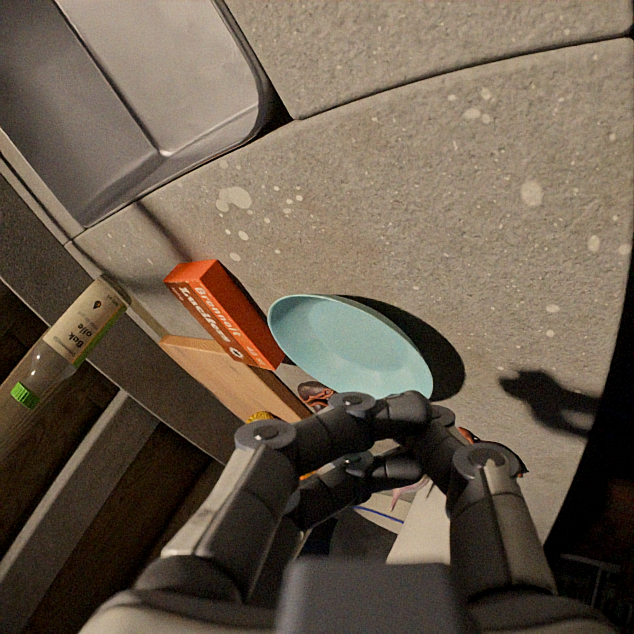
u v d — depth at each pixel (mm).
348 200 154
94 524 547
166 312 415
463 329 182
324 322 240
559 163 94
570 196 100
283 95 126
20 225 394
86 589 519
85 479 520
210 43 259
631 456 1556
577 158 90
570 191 99
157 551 650
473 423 255
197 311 289
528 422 216
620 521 2255
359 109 117
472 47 82
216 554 53
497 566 54
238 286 269
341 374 273
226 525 59
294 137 140
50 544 459
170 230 254
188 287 260
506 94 88
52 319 441
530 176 104
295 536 90
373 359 246
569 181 97
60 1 268
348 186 148
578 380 162
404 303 190
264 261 225
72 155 329
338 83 112
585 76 71
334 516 961
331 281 208
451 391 235
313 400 361
